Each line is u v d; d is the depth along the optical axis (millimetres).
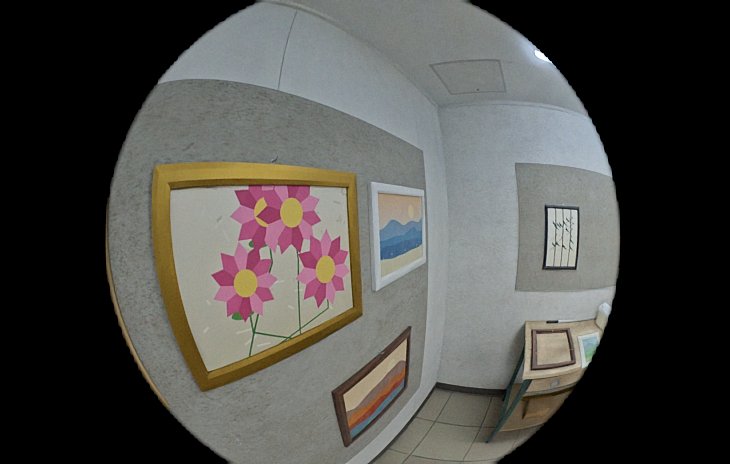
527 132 1180
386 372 937
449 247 1695
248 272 438
